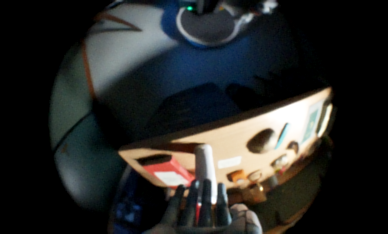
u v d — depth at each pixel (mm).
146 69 955
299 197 244
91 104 992
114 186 875
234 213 64
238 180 406
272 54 781
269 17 452
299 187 315
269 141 252
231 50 841
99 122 1006
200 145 283
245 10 496
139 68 941
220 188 118
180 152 317
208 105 507
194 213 84
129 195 4355
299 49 544
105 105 1166
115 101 1142
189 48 851
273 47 722
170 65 948
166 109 680
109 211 533
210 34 581
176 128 422
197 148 279
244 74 976
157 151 319
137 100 1151
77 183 337
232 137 284
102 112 1081
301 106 217
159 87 1076
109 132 1165
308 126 262
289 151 355
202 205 102
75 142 531
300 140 313
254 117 250
